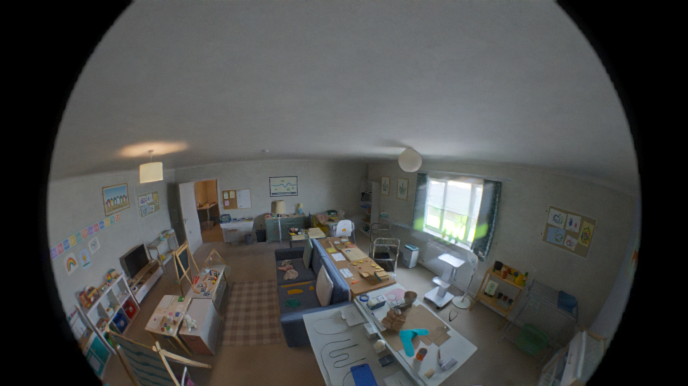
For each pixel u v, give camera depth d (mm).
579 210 667
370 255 3976
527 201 1520
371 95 717
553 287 948
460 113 731
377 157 4213
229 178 4287
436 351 977
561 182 937
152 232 2351
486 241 2175
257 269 3407
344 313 1529
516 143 877
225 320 1847
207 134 1128
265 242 4869
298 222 4964
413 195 3985
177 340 919
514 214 1747
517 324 1368
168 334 859
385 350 1080
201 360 1040
